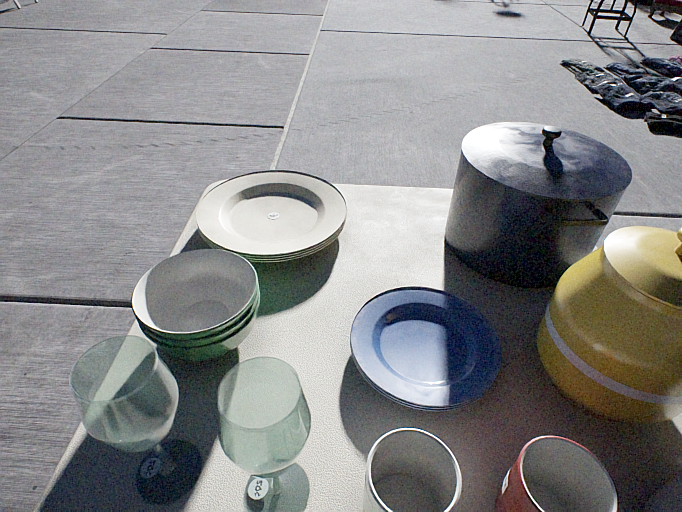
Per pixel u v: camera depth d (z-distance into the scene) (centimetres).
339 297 67.7
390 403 54.1
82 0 561.1
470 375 54.5
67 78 345.3
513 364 59.0
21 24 464.5
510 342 61.9
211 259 61.9
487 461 48.9
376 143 273.0
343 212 78.6
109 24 474.2
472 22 526.7
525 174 61.6
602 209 61.2
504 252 67.2
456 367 56.6
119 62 378.4
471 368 55.5
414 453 43.7
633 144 281.9
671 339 41.7
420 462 44.2
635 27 529.7
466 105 324.8
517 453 49.7
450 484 40.1
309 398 54.3
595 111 322.7
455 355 58.1
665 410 46.4
